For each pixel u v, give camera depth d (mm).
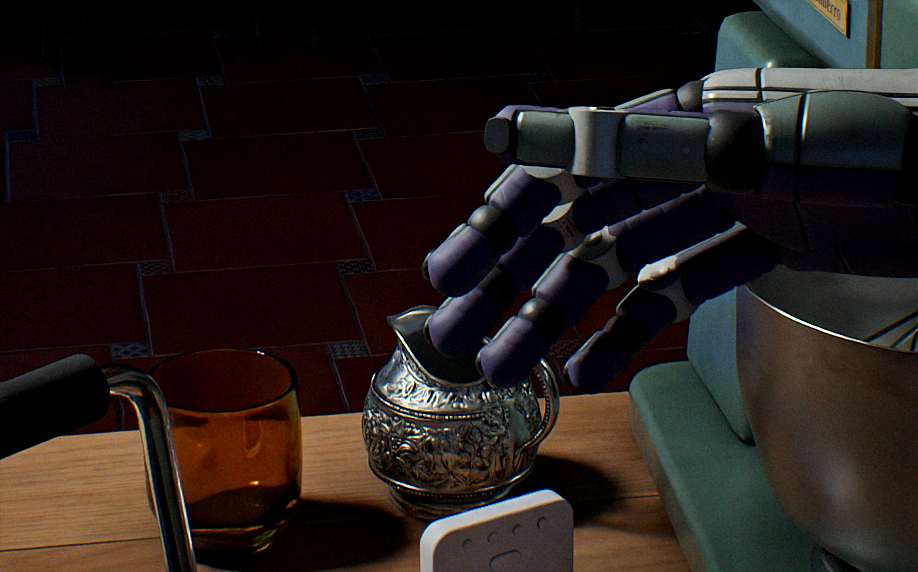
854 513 1080
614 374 711
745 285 1102
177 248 4143
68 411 544
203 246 4149
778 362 1087
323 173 4470
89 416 549
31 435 538
